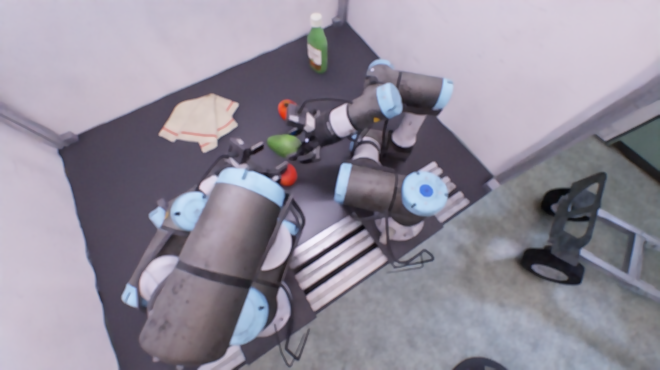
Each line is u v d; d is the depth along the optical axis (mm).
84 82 711
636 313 1376
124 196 739
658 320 1364
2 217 525
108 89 762
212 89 889
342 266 668
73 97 727
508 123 648
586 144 1775
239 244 225
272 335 568
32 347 456
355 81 905
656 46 381
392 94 457
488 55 599
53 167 737
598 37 430
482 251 1497
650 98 390
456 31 644
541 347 1315
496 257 1484
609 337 1333
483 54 609
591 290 1419
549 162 1721
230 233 224
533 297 1404
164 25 707
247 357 552
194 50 808
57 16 579
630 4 383
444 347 1313
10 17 541
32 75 639
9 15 538
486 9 558
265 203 246
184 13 713
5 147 627
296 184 755
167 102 867
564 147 531
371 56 951
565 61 485
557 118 544
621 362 1292
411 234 626
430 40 722
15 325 448
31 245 555
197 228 230
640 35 389
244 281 229
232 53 891
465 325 1352
